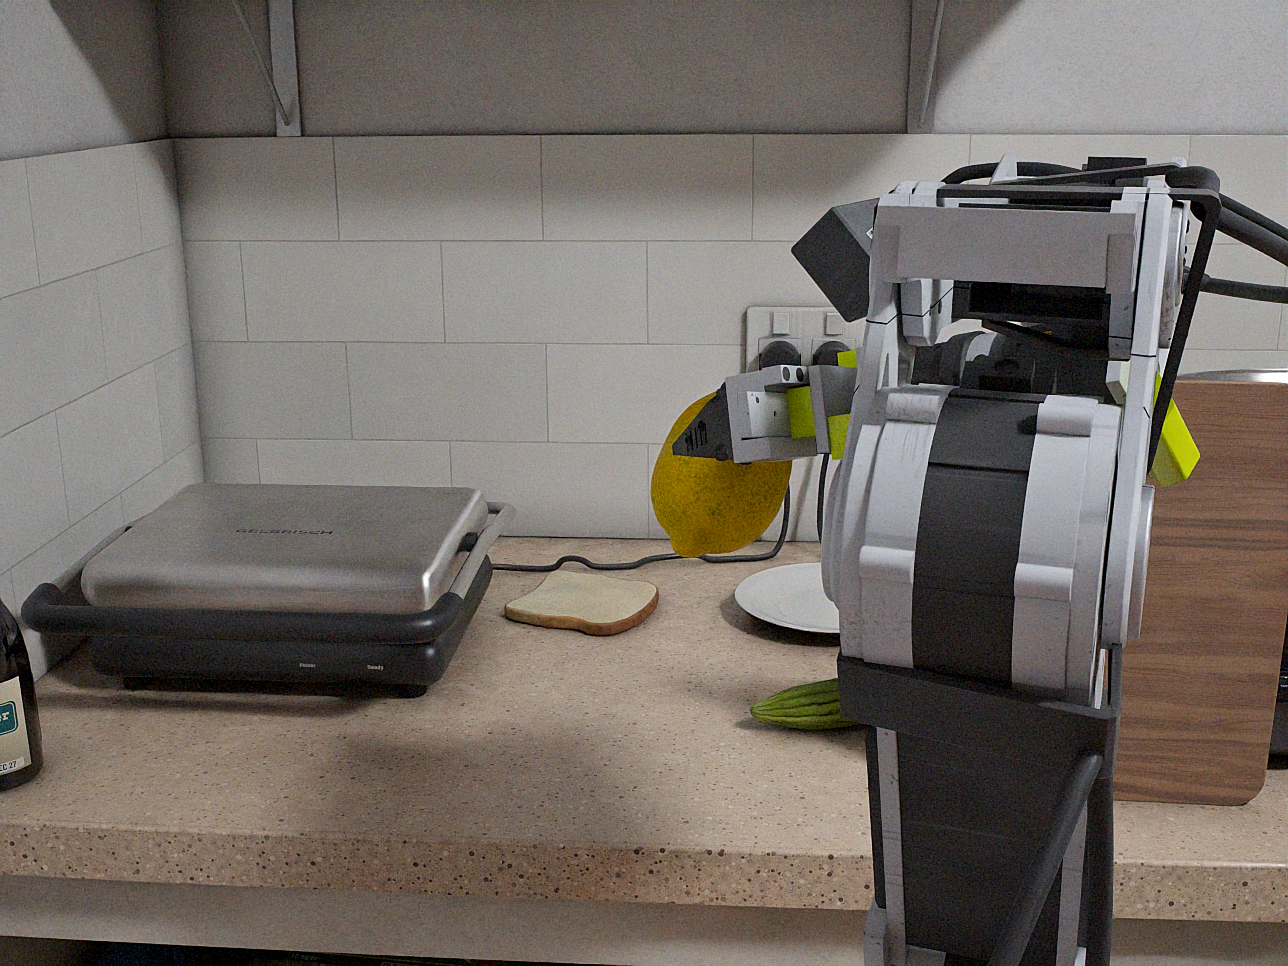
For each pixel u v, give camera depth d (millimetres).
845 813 919
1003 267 356
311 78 1355
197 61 1358
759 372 652
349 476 1457
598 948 927
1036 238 352
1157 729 913
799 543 1436
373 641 993
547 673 1135
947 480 355
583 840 890
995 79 1307
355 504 1199
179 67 1361
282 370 1431
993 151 1318
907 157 1326
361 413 1437
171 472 1384
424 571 1056
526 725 1045
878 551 354
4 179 1061
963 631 355
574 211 1364
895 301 403
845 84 1319
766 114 1332
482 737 1027
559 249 1375
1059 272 351
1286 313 1338
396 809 928
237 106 1368
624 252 1371
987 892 465
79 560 1113
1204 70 1291
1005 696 357
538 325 1398
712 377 1399
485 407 1425
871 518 359
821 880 880
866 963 497
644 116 1341
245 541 1111
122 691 1105
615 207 1360
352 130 1366
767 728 1038
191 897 941
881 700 377
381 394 1430
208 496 1224
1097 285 348
